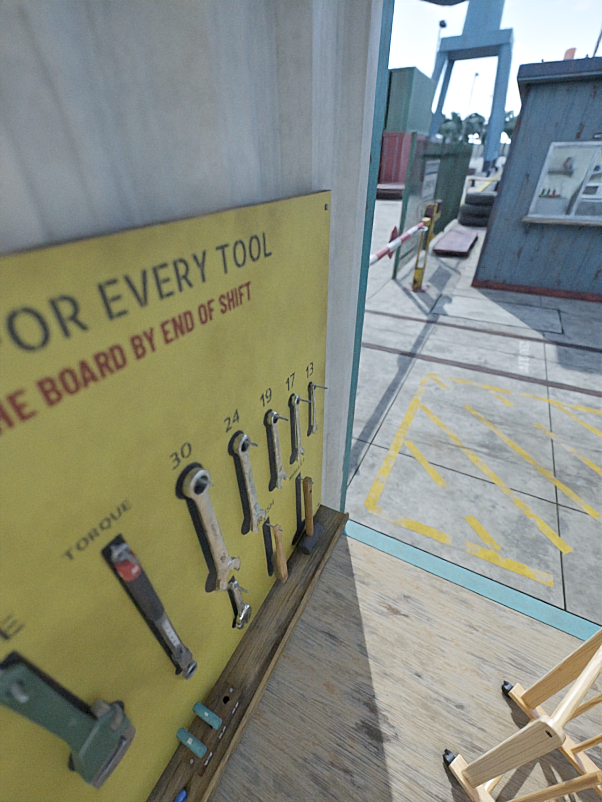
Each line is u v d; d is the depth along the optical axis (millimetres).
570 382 3137
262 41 525
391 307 4721
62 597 411
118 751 530
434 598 1637
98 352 369
